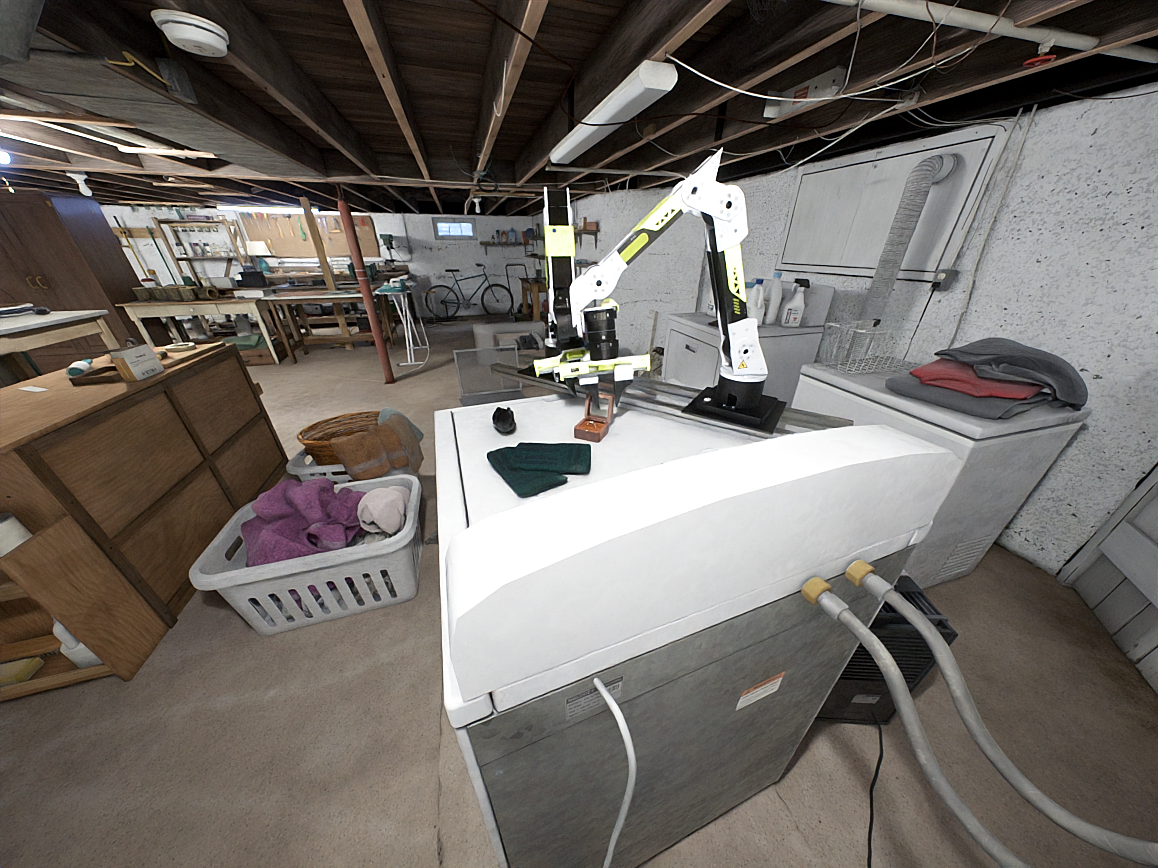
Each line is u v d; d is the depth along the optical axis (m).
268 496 1.319
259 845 0.926
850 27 0.934
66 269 3.651
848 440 0.434
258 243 5.877
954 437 1.211
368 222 6.444
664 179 3.192
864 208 2.192
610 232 3.906
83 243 3.668
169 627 1.438
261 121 2.049
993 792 1.016
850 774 1.047
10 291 3.609
